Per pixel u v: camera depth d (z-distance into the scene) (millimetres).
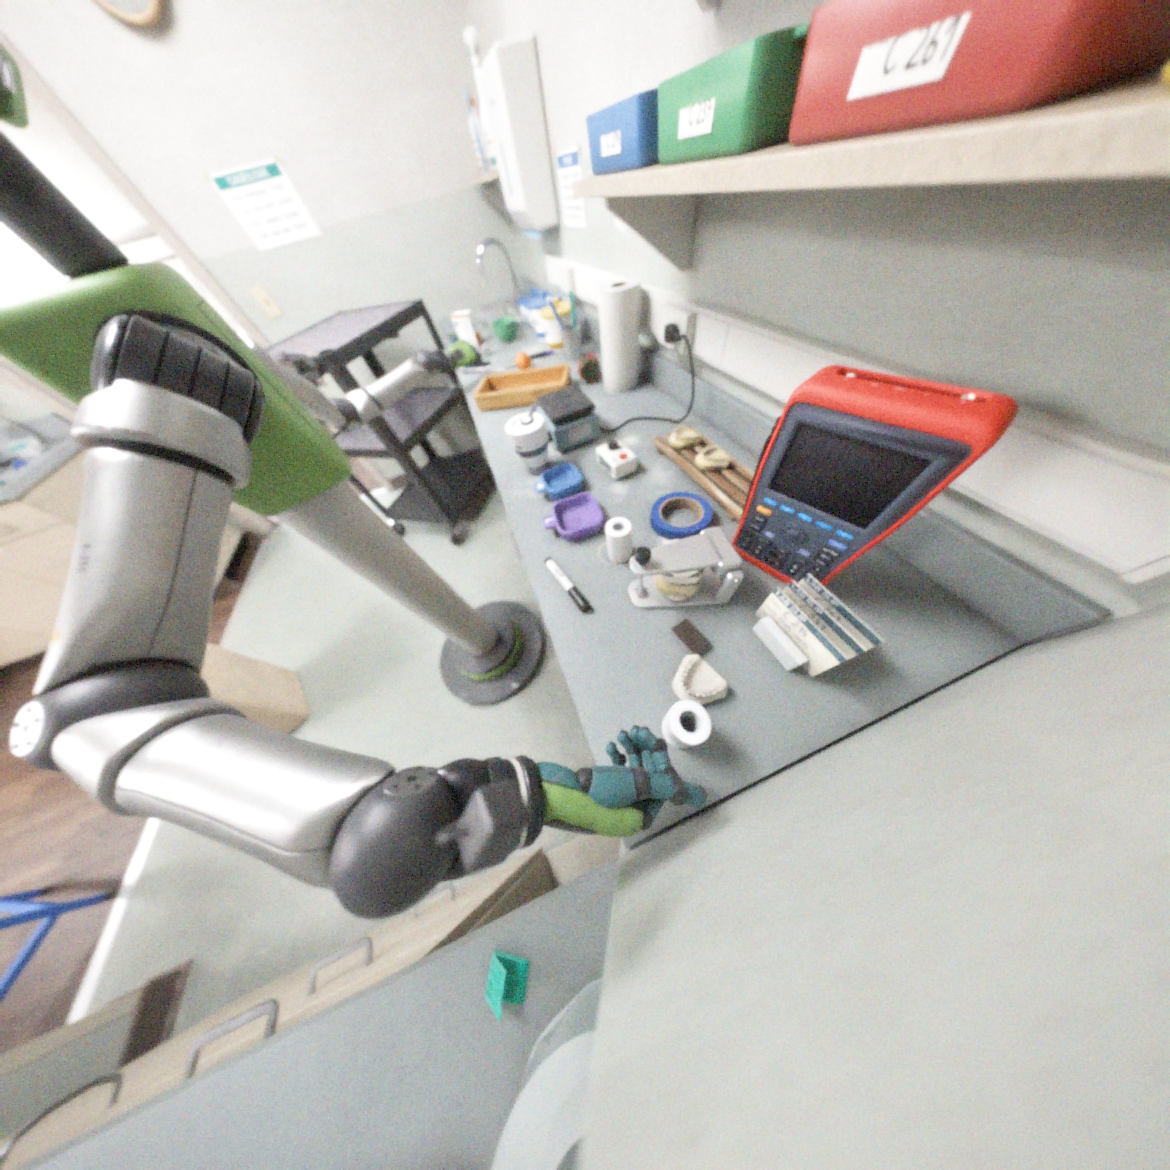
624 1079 87
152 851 1180
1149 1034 52
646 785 228
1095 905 74
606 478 663
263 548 2224
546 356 1140
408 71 1171
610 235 824
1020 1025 61
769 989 93
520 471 731
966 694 290
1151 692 150
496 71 811
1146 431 252
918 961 81
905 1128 55
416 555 841
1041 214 257
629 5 523
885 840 136
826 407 279
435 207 1439
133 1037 840
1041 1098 51
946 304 325
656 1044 93
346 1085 277
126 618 255
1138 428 254
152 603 267
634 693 397
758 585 458
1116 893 75
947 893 96
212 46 1018
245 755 203
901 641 382
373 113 1208
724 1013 93
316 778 185
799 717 353
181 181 1170
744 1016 89
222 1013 714
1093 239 242
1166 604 269
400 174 1336
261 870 1089
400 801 168
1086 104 143
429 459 2205
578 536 559
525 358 1059
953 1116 54
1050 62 145
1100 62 149
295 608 1821
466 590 1691
